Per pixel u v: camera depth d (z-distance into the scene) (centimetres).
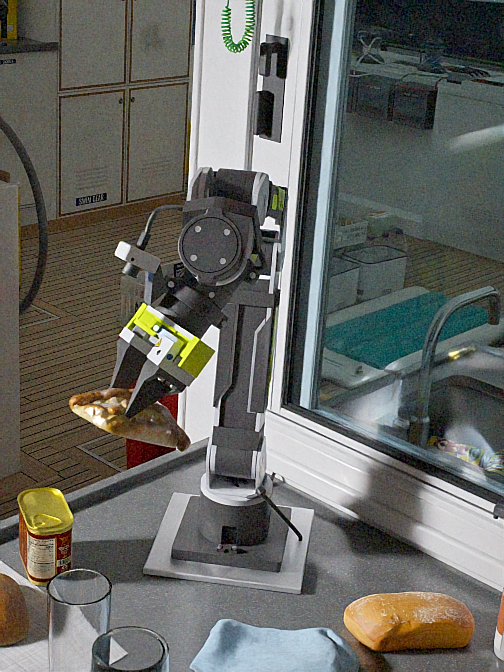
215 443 148.3
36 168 566.7
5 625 134.2
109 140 594.8
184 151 635.3
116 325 477.6
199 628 140.0
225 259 112.1
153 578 149.1
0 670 130.3
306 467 169.5
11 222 329.3
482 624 144.3
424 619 137.5
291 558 153.7
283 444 171.8
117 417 116.7
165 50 604.0
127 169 609.2
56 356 444.5
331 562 155.1
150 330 122.9
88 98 576.9
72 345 455.4
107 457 372.6
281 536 155.7
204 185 119.4
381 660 136.5
